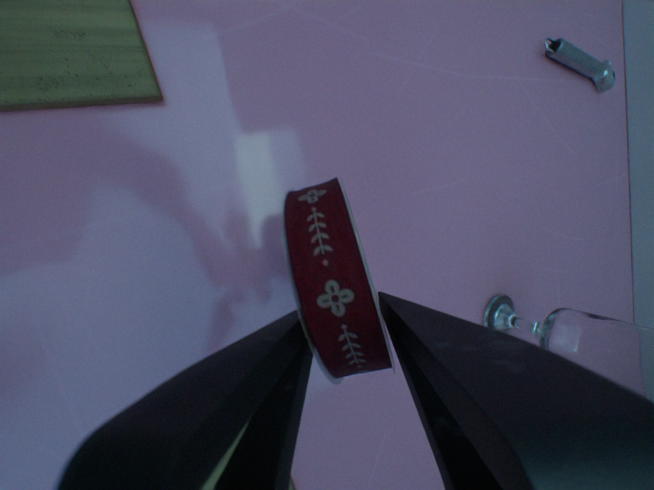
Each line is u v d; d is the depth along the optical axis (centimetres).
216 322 18.5
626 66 39.3
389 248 24.1
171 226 17.0
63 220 14.8
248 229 19.0
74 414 15.6
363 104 22.0
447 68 25.4
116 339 16.2
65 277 15.0
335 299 6.8
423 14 23.8
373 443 25.0
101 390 16.1
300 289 7.0
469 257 28.5
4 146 13.7
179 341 17.7
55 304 14.9
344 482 23.9
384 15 22.2
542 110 32.0
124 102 15.4
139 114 15.9
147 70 15.1
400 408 26.0
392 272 24.5
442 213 26.5
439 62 25.0
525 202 31.8
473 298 29.2
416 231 25.3
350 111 21.6
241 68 18.0
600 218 39.6
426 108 24.7
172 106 16.6
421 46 24.0
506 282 31.4
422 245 25.7
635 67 38.5
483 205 28.8
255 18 18.1
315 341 7.2
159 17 16.0
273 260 19.9
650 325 45.2
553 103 32.8
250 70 18.3
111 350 16.2
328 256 7.0
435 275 26.7
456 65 25.9
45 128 14.3
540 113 31.8
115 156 15.6
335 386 22.8
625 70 39.5
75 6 13.7
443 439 5.2
